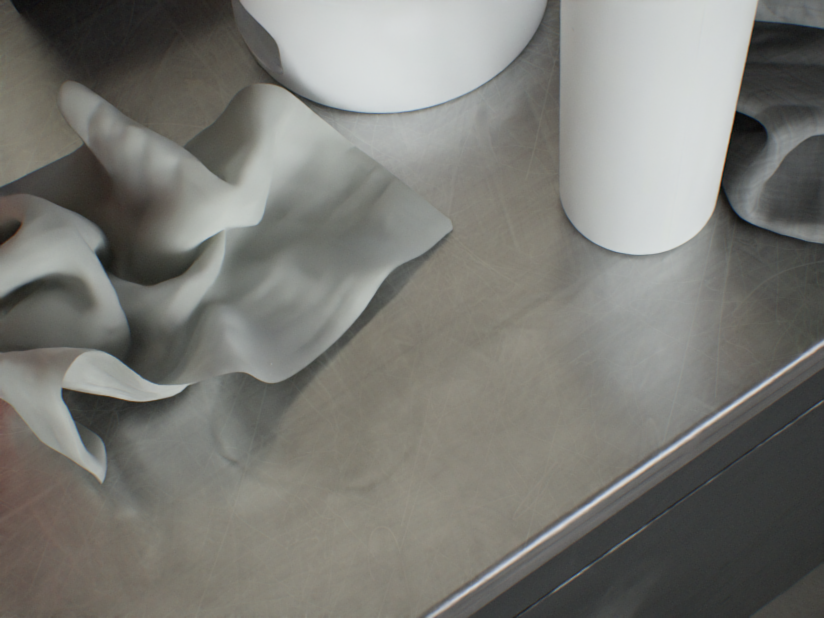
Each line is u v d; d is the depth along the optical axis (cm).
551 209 55.7
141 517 50.9
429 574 48.8
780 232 53.6
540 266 54.4
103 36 62.5
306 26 55.3
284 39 56.4
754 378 51.2
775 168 52.4
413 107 58.4
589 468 50.1
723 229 54.4
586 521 50.6
